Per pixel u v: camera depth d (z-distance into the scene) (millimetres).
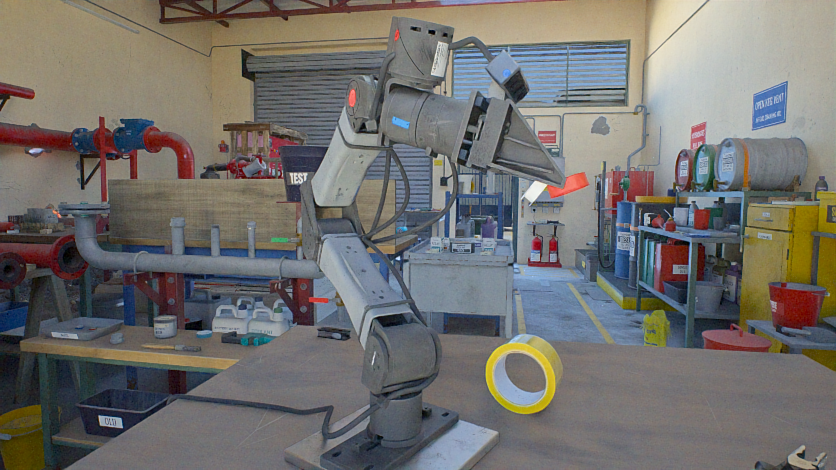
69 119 5661
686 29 5489
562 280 6235
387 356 535
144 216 2418
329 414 633
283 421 670
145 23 6823
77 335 1713
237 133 6620
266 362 903
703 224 3586
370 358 561
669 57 6062
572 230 7546
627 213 5423
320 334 1066
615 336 3780
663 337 3396
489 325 4071
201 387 782
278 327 2453
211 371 1602
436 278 2053
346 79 8138
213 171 4765
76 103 5749
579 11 7313
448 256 2009
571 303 4928
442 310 2057
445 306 2054
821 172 3068
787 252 2645
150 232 2418
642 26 7173
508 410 712
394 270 663
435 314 4425
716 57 4679
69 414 2343
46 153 5382
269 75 8356
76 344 1674
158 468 549
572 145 7462
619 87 7367
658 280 4039
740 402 743
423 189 8042
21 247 2325
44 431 1742
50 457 1745
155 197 2400
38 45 5246
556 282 6110
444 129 499
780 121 3545
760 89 3844
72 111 5698
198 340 1744
